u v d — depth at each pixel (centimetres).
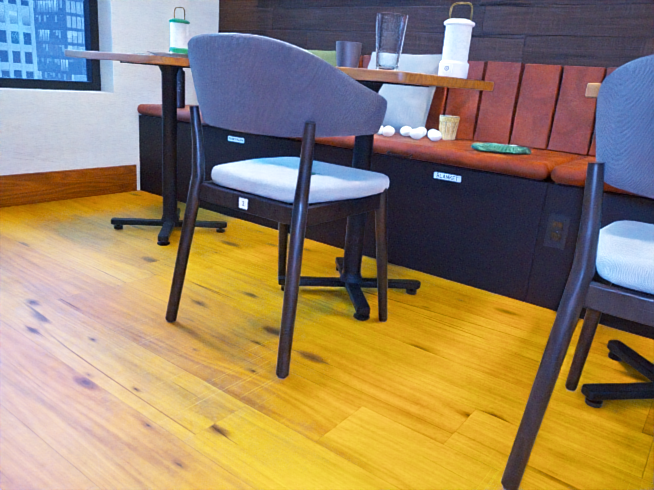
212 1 336.2
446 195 208.0
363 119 136.4
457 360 151.2
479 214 201.6
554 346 96.6
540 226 189.2
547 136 231.0
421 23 263.9
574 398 136.8
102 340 146.4
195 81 138.3
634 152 84.0
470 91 247.3
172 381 130.0
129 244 226.0
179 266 155.6
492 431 120.7
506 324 177.4
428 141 225.8
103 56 206.0
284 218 134.1
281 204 134.4
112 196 304.5
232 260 216.8
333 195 139.9
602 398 132.2
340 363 144.5
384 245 162.7
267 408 122.5
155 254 216.5
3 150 260.7
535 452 114.8
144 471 100.5
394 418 122.6
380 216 159.4
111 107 299.5
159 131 303.7
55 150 280.5
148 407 119.4
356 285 187.7
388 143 217.0
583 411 131.4
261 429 115.0
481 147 201.7
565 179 179.6
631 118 83.0
